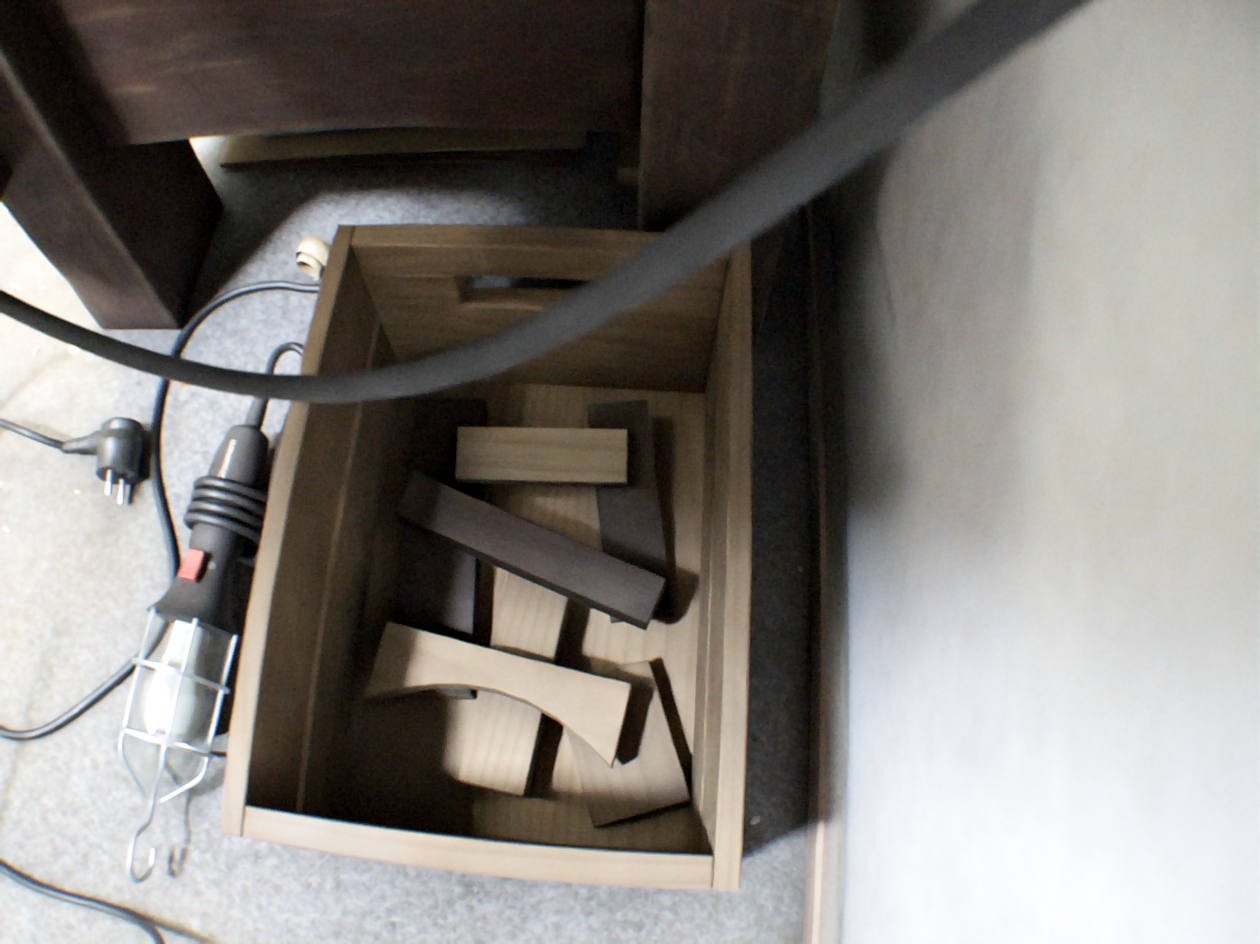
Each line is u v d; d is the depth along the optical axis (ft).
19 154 1.519
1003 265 1.066
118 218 1.804
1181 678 0.618
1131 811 0.661
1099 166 0.792
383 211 2.354
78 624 1.882
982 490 1.120
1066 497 0.870
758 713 1.854
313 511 1.545
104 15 1.355
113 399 2.121
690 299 1.754
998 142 1.070
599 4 1.401
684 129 1.504
